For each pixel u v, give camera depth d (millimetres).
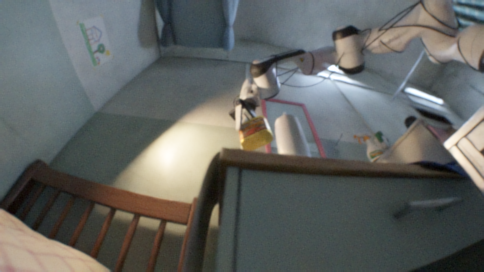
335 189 208
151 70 1310
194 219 172
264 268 135
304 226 169
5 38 290
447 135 369
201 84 1180
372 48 505
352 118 1080
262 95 700
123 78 1068
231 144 780
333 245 152
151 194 553
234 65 1520
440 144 344
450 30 255
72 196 427
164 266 390
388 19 1783
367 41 505
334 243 154
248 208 181
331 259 141
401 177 234
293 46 2338
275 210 182
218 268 133
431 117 1539
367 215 179
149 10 1176
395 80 2250
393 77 2383
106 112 855
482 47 171
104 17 743
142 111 893
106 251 383
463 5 606
